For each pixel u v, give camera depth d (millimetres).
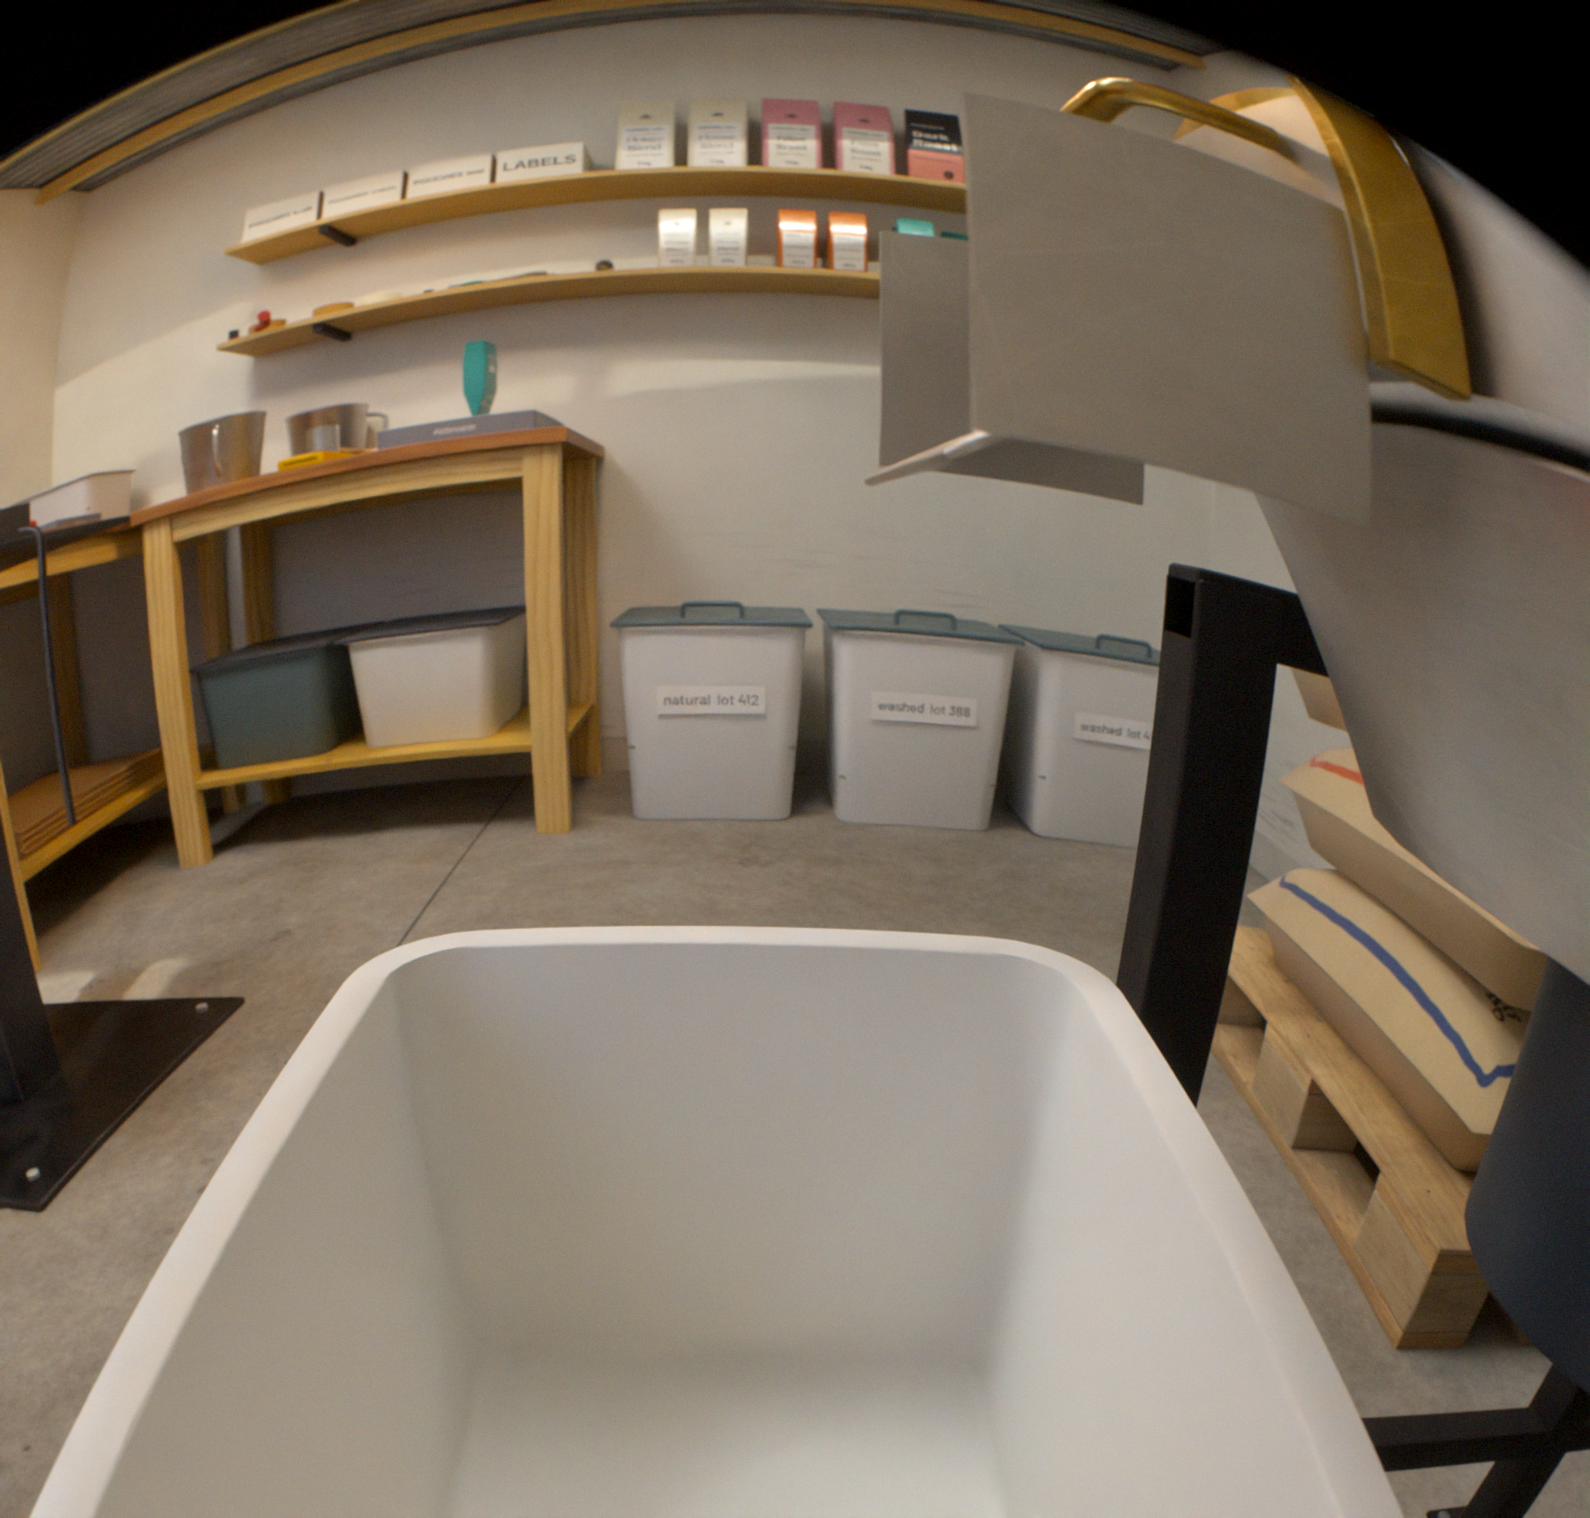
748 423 1964
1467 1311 912
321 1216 309
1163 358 101
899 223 1437
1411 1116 1049
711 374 1873
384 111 1145
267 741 2051
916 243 158
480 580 2233
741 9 873
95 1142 1212
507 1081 416
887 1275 467
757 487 2081
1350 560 166
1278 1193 1151
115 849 2373
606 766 2560
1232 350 97
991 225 89
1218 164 68
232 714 1995
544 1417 458
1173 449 112
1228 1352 241
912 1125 425
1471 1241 305
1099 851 2137
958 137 1209
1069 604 2229
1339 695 230
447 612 2285
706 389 1902
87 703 2339
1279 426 105
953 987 390
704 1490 429
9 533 801
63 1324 968
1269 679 347
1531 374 70
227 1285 248
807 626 1879
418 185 1289
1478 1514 726
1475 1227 303
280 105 1009
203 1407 233
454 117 1214
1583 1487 786
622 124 1222
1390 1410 883
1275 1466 213
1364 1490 188
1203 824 392
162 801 2553
